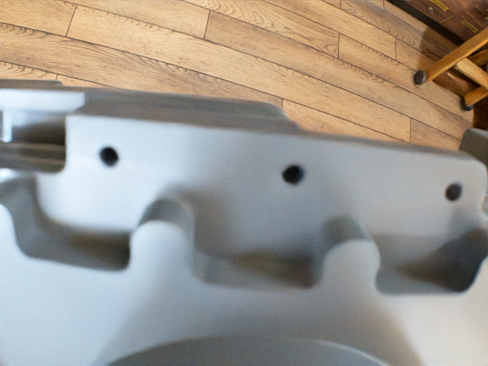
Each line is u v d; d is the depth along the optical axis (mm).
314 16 1719
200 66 1464
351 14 1819
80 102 53
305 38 1679
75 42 1284
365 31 1840
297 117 1606
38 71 1222
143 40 1386
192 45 1461
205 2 1506
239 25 1554
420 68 1979
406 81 1913
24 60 1205
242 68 1533
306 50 1671
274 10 1633
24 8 1217
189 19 1469
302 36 1674
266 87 1565
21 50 1203
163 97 55
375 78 1819
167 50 1419
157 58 1400
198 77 1455
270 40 1603
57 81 67
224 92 1490
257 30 1585
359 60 1792
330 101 1686
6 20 1187
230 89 1501
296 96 1617
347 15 1806
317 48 1698
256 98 1541
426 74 1874
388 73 1863
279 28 1630
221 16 1526
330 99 1687
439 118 1990
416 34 2013
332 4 1777
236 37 1541
